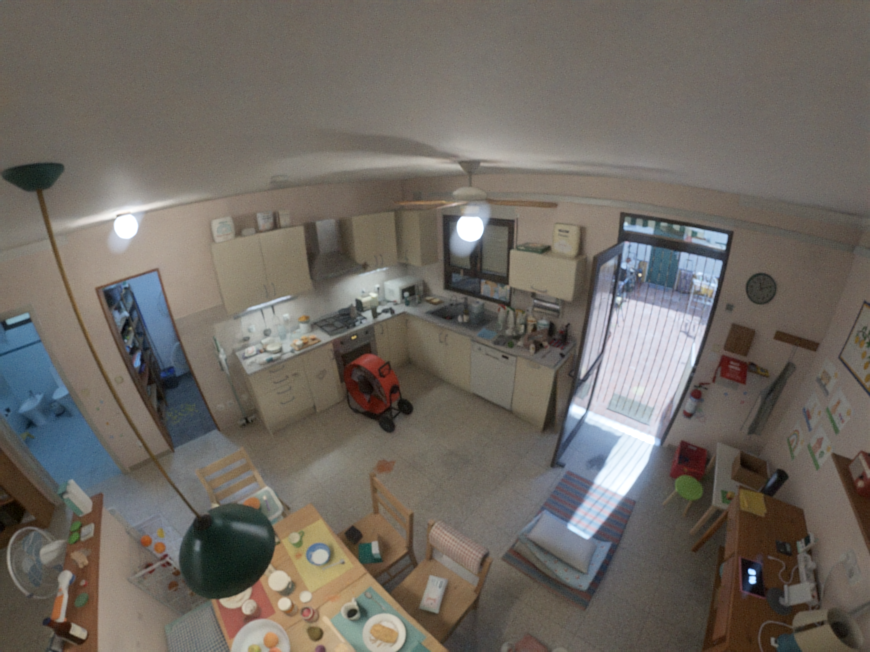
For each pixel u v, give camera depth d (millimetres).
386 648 886
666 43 174
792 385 1625
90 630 502
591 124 545
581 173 2215
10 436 1344
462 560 1289
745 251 1733
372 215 3652
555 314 3163
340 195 3597
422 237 3890
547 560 1685
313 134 616
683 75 225
